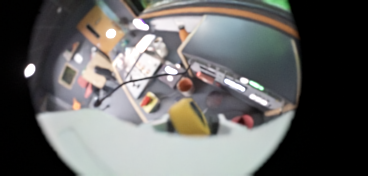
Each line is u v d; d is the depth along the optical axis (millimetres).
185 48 340
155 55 813
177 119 62
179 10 579
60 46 1392
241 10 265
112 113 1696
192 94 456
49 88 1178
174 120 63
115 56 1377
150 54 863
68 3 826
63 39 1418
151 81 645
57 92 1496
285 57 88
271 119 173
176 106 72
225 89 349
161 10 741
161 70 601
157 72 654
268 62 136
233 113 289
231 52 229
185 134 55
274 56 124
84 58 2201
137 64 788
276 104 104
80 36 1868
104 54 2709
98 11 1885
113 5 1222
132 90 661
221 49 255
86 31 1870
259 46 174
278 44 119
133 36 1361
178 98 473
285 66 84
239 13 287
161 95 549
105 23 2219
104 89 1944
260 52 165
